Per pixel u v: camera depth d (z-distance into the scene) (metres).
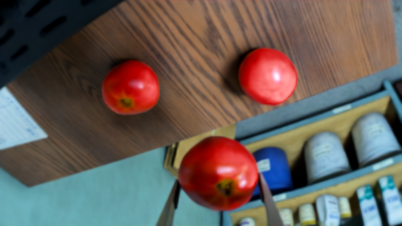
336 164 1.432
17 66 0.150
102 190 0.841
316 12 0.299
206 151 0.230
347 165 1.448
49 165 0.527
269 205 0.207
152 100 0.331
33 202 0.610
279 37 0.325
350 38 0.317
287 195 1.375
